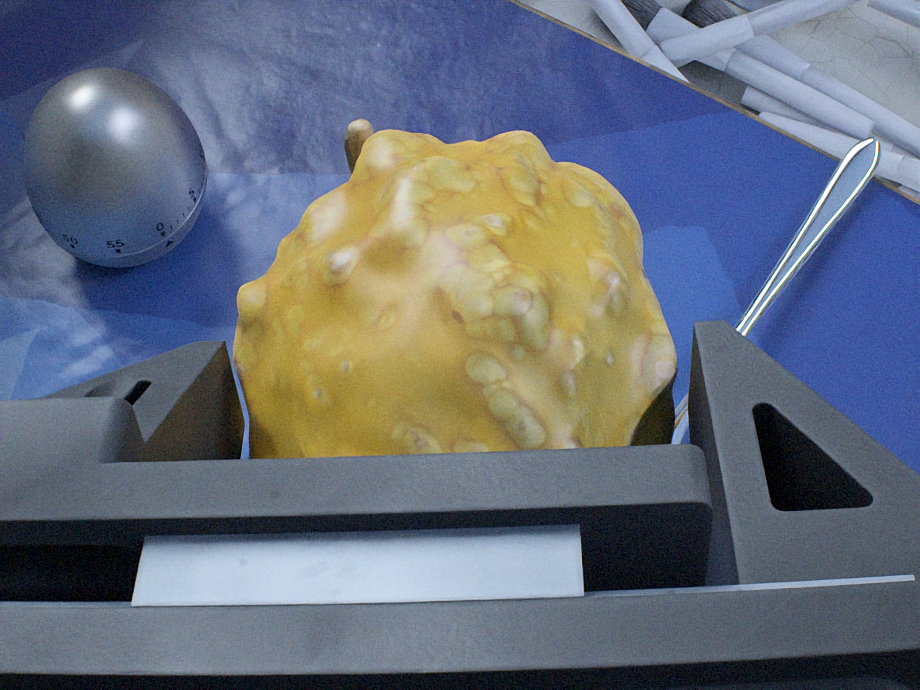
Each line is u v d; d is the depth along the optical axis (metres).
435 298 0.163
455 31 0.508
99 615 0.116
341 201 0.186
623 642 0.110
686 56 0.779
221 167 0.485
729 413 0.164
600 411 0.168
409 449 0.159
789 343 0.456
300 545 0.124
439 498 0.123
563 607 0.114
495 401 0.159
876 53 0.818
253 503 0.124
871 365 0.453
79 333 0.460
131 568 0.132
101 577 0.132
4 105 0.498
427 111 0.494
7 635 0.115
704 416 0.170
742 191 0.480
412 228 0.169
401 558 0.122
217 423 0.175
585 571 0.128
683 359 0.454
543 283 0.164
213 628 0.114
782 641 0.109
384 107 0.495
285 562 0.122
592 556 0.126
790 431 0.163
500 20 0.510
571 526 0.123
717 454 0.159
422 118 0.493
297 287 0.177
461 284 0.163
